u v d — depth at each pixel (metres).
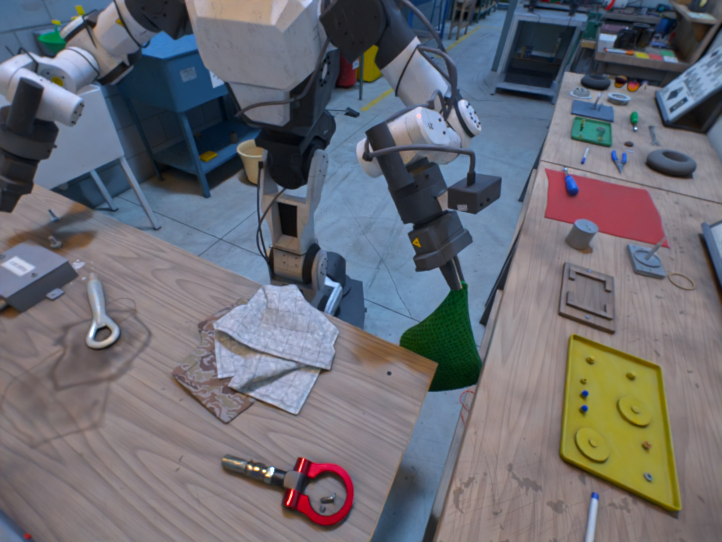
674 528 0.486
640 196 1.112
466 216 2.497
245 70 0.703
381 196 2.638
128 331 0.656
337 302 1.528
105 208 2.395
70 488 0.475
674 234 0.976
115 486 0.479
